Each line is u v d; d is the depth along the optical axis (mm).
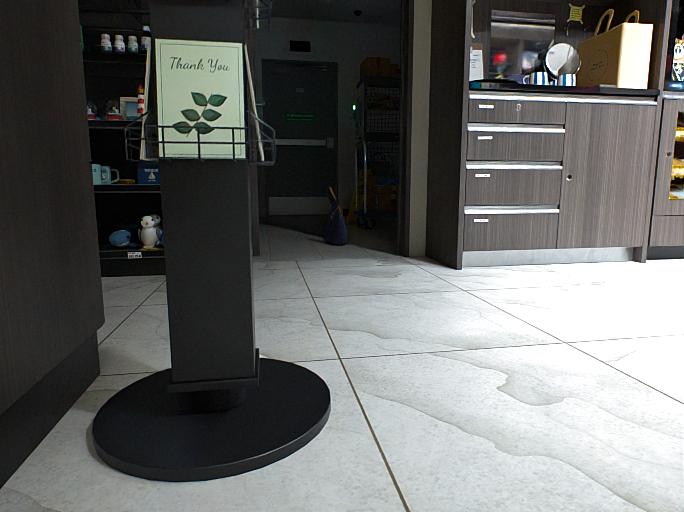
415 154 2576
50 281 781
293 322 1379
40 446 723
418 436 750
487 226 2235
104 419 765
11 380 654
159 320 1402
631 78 2309
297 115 6144
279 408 802
